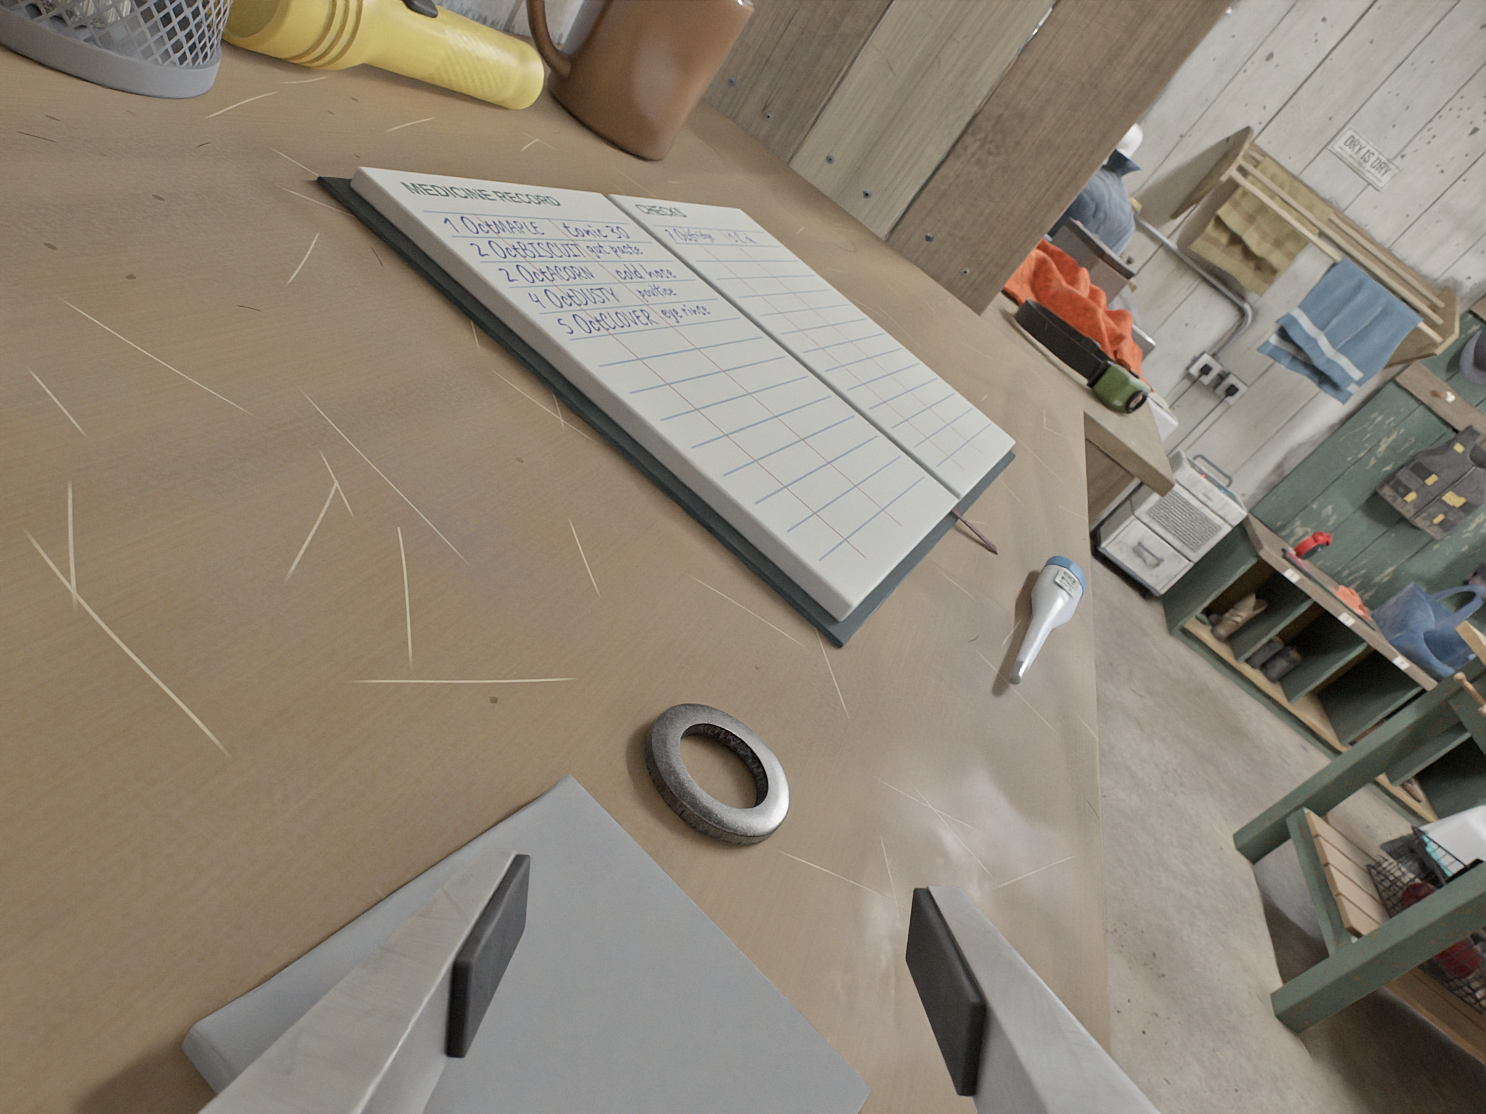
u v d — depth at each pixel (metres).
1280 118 3.363
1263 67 3.321
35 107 0.241
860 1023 0.181
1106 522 3.998
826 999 0.180
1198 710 3.303
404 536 0.205
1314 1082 2.028
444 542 0.212
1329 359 3.274
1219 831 2.677
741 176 0.673
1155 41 0.781
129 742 0.139
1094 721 0.345
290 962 0.131
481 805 0.167
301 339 0.235
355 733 0.163
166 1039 0.116
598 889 0.161
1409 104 3.249
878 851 0.221
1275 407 3.717
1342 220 3.408
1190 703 3.307
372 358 0.247
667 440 0.287
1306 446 3.738
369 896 0.144
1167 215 3.572
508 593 0.212
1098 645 3.192
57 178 0.225
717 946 0.167
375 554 0.197
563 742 0.189
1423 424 3.582
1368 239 3.408
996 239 0.871
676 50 0.505
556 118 0.509
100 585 0.155
